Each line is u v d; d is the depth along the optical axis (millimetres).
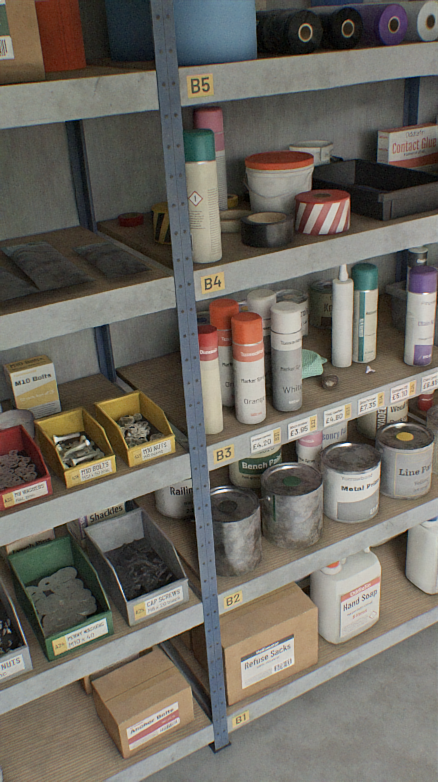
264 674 2018
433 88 2194
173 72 1274
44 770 1857
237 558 1820
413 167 2006
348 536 1955
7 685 1583
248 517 1786
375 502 2007
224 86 1330
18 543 1870
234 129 1925
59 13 1354
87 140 1749
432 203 1723
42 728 1967
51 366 1733
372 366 1910
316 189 1839
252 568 1857
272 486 1906
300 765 1940
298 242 1571
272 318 1644
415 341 1865
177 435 2185
